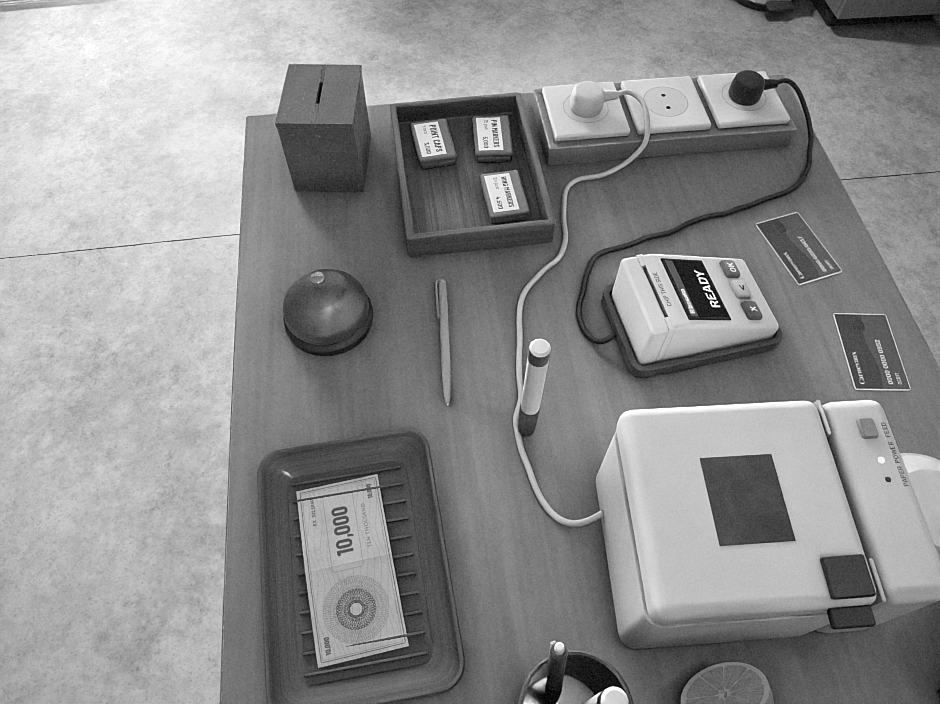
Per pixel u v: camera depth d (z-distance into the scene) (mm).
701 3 2455
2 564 1446
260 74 2234
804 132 831
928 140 2121
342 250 732
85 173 2011
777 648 539
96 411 1628
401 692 508
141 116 2133
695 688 506
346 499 588
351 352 670
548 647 539
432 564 561
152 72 2237
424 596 551
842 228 755
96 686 1332
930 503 580
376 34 2342
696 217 754
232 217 1930
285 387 650
